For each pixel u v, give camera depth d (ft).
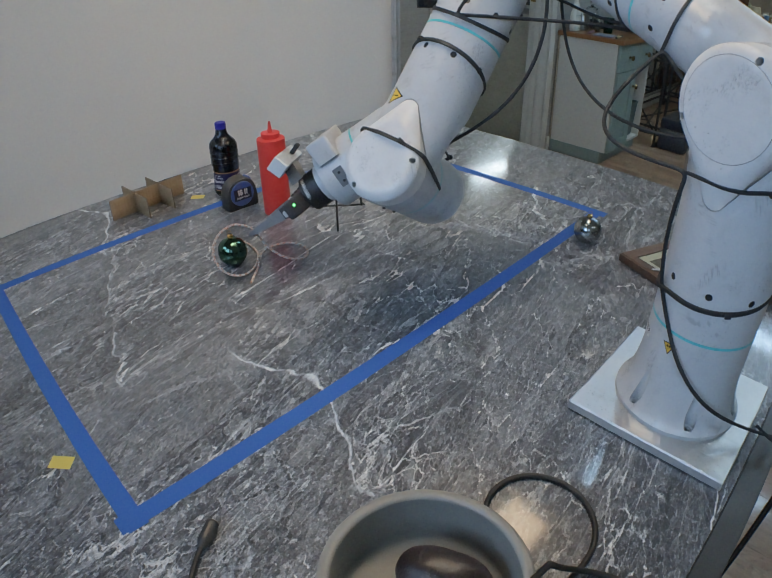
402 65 8.119
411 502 1.578
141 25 3.740
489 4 2.093
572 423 2.097
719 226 1.584
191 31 4.031
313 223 3.609
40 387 2.302
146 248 3.382
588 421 2.101
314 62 4.952
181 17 3.927
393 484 1.889
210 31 4.140
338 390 2.298
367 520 1.540
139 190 3.814
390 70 5.642
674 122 11.748
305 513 1.791
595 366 2.374
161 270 3.150
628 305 2.757
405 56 8.090
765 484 4.434
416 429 2.106
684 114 1.553
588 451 1.973
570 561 1.596
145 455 1.996
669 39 1.797
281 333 2.633
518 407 2.186
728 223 1.557
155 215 3.790
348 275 3.061
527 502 1.800
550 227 3.506
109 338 2.610
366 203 3.854
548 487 1.847
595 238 3.238
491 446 2.020
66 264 3.240
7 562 1.561
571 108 11.277
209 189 4.150
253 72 4.559
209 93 4.354
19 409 2.180
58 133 3.625
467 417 2.151
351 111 5.492
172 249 3.361
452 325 2.659
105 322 2.723
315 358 2.475
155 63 3.936
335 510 1.801
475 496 1.833
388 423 2.136
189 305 2.843
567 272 3.042
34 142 3.525
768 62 1.264
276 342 2.575
